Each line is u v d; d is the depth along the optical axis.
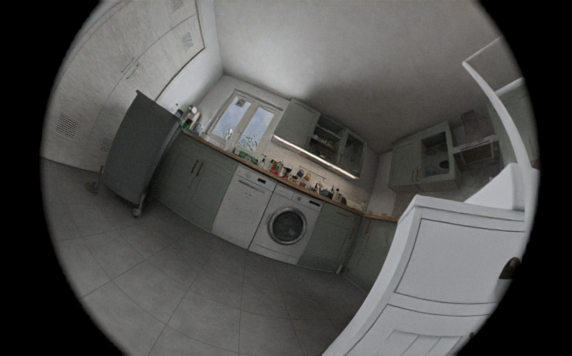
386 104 1.528
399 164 1.707
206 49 1.346
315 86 1.847
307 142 1.983
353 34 0.918
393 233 1.127
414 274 0.139
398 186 1.594
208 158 1.390
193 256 0.749
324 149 2.232
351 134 2.203
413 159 1.461
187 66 1.240
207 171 1.373
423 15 0.328
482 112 0.494
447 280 0.084
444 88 0.774
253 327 0.376
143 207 0.827
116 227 0.370
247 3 0.833
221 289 0.580
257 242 1.386
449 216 0.141
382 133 2.076
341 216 1.635
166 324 0.152
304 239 1.506
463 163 0.757
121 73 0.434
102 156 0.530
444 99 0.875
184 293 0.385
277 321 0.472
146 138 0.674
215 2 0.786
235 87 2.208
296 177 1.959
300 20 0.968
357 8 0.634
